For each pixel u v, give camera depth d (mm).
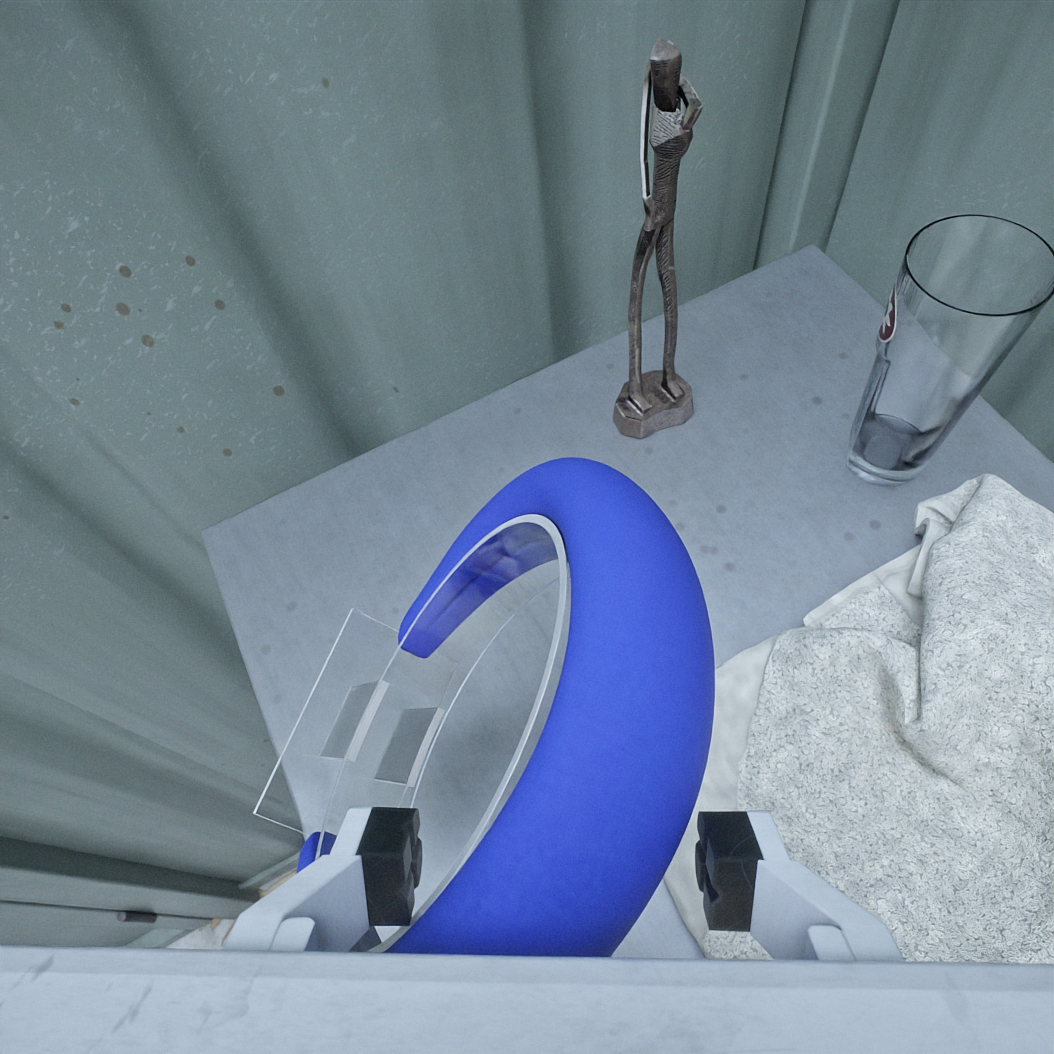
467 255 479
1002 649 319
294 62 347
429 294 489
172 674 691
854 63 466
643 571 164
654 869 147
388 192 420
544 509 208
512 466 472
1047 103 385
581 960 111
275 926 126
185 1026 100
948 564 351
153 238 378
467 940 137
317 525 466
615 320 619
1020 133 405
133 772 836
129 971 109
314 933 127
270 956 112
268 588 448
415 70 375
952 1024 99
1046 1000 102
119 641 617
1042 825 313
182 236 385
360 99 373
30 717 677
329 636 429
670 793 149
